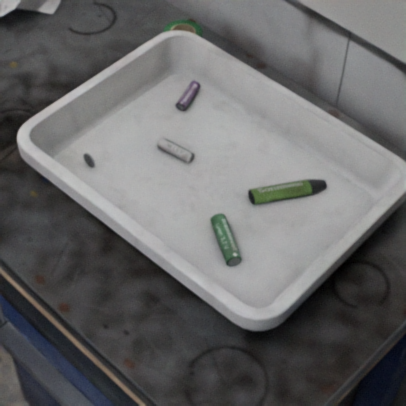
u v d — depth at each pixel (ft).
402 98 3.422
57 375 4.370
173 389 2.829
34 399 5.133
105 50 3.945
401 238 3.270
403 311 3.052
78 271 3.130
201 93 3.750
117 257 3.177
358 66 3.504
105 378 3.671
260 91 3.602
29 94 3.738
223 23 3.986
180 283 3.109
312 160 3.507
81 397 4.293
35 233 3.240
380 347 2.955
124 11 4.140
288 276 3.126
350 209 3.341
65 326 3.022
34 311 3.882
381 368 4.169
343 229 3.275
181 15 4.130
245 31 3.903
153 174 3.433
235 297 2.877
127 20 4.094
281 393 2.829
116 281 3.107
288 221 3.294
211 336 2.967
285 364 2.901
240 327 2.994
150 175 3.429
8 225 3.261
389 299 3.085
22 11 4.125
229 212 3.315
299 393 2.831
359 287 3.117
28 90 3.755
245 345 2.947
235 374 2.872
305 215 3.316
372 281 3.136
